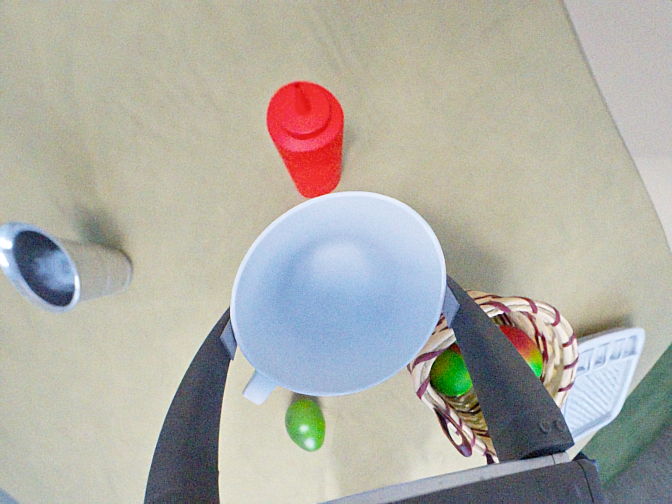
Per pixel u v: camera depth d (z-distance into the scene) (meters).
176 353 0.103
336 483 0.486
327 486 0.478
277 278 0.052
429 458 0.578
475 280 0.279
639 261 0.291
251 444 0.302
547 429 0.064
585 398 0.602
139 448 0.116
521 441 0.066
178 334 0.088
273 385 0.072
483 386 0.075
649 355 0.612
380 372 0.097
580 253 0.270
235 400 0.231
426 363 0.162
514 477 0.053
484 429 0.352
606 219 0.196
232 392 0.219
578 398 0.540
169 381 0.118
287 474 0.394
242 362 0.200
